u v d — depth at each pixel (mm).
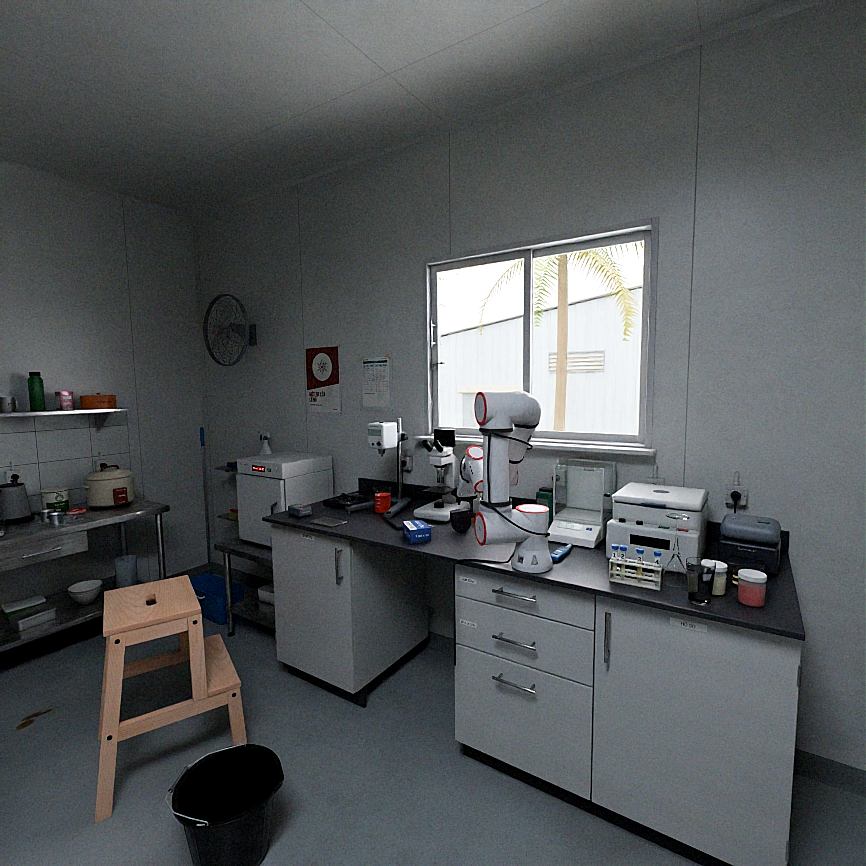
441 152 2565
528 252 2393
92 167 2955
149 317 3584
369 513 2520
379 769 1985
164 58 1985
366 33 1858
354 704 2391
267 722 2271
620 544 1769
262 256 3408
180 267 3760
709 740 1465
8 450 2933
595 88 2125
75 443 3224
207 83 2152
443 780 1926
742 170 1864
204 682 1951
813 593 1860
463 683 1941
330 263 3065
